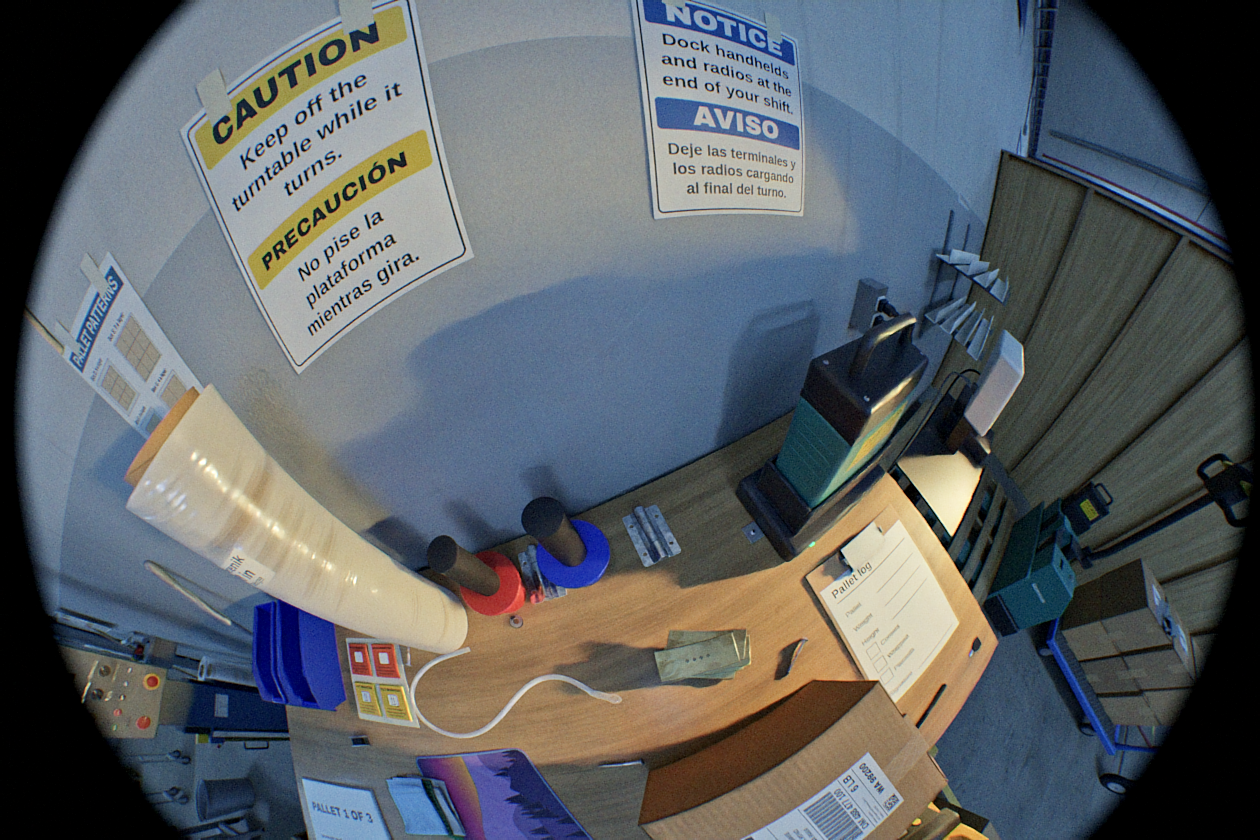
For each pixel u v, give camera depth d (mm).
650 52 114
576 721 268
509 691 296
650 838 68
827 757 101
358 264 152
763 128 199
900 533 380
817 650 298
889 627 279
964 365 1388
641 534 464
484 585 329
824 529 389
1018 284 638
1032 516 562
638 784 186
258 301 96
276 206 64
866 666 249
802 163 242
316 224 103
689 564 428
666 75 138
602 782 190
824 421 285
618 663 334
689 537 456
